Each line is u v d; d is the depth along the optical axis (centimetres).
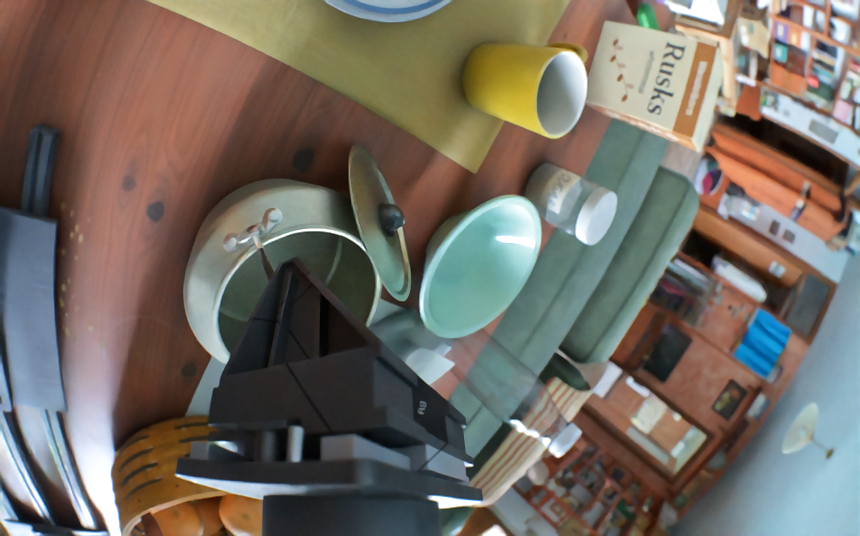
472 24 30.0
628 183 59.3
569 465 351.9
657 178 71.8
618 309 72.2
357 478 6.5
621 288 72.2
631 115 40.0
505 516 304.1
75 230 17.8
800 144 537.8
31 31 9.4
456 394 71.3
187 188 22.8
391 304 42.1
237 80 21.5
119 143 17.9
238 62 20.9
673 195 68.0
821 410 177.1
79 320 20.1
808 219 294.8
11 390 14.2
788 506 133.1
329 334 13.5
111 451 25.8
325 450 7.5
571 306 65.3
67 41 11.9
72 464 21.6
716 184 387.3
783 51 145.6
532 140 43.5
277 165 26.7
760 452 266.0
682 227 68.2
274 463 7.2
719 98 193.0
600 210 40.3
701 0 85.2
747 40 143.8
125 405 25.6
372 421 8.3
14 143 11.9
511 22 32.4
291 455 7.4
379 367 9.5
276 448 8.3
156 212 21.9
